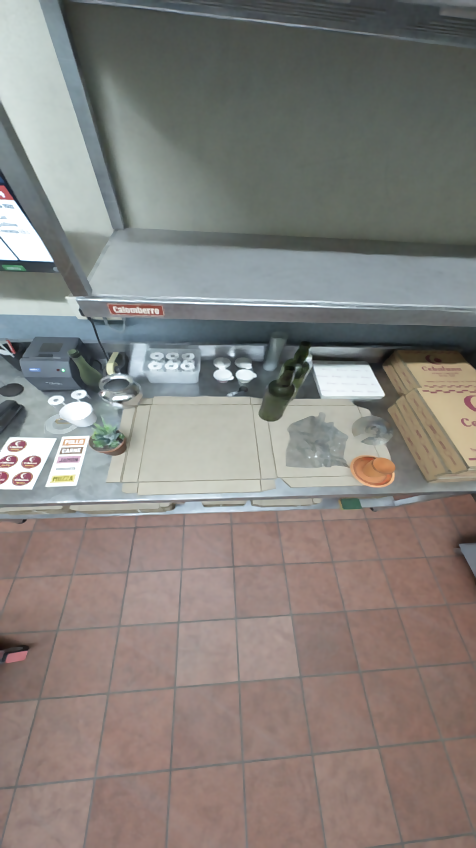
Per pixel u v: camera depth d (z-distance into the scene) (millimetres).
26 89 433
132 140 492
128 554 1367
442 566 1425
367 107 465
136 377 970
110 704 1049
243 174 544
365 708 1086
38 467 739
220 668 1131
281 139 498
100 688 1073
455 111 474
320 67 424
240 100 452
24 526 1416
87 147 478
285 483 757
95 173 512
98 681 1085
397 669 1165
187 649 1161
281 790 949
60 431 812
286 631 1219
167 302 447
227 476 756
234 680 1112
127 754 977
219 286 479
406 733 1052
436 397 802
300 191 574
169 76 426
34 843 856
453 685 1145
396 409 902
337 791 956
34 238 518
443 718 1083
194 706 1060
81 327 906
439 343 1056
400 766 1000
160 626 1202
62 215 599
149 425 844
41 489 704
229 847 874
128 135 486
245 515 1522
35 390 904
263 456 803
